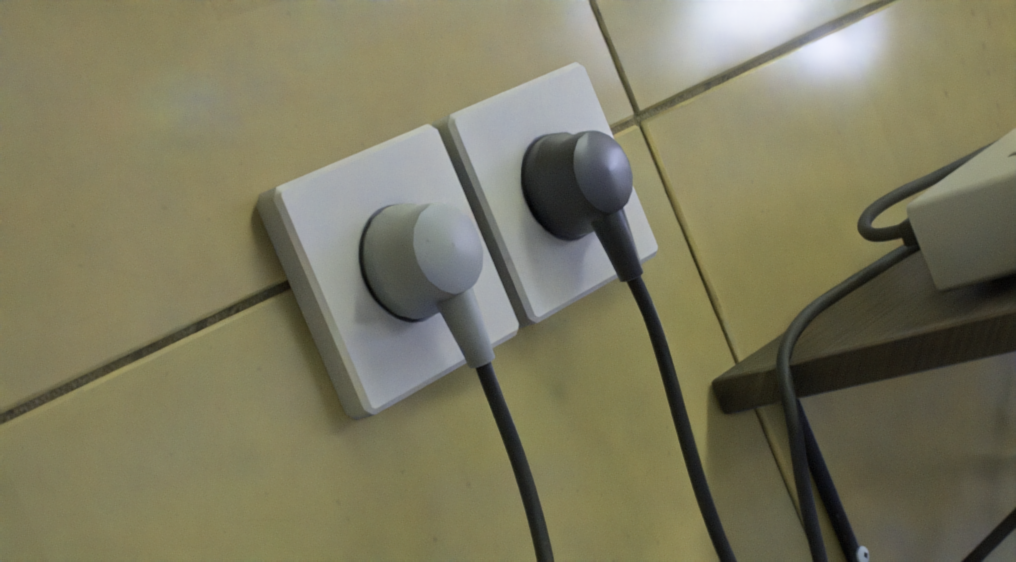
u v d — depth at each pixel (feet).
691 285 2.616
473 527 2.249
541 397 2.372
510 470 2.309
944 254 2.423
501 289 2.309
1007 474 3.049
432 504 2.213
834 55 2.970
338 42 2.267
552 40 2.528
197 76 2.113
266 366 2.093
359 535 2.131
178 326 2.026
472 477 2.265
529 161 2.374
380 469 2.171
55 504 1.882
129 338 1.980
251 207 2.125
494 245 2.334
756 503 2.611
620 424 2.460
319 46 2.245
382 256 2.148
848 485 2.761
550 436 2.368
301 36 2.229
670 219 2.616
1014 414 3.101
